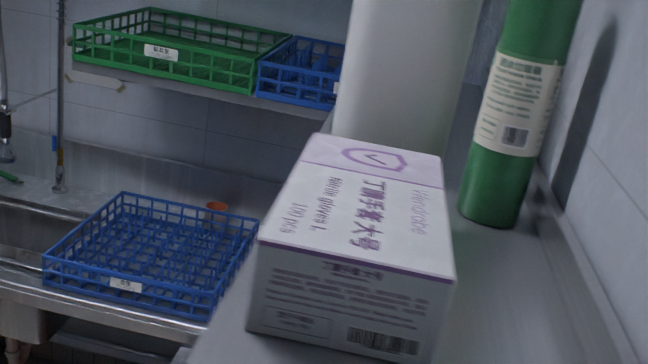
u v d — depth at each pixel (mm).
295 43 2068
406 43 617
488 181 583
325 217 401
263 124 2207
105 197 2329
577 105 605
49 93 2100
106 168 2331
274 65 1603
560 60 543
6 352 2165
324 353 378
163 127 2264
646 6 471
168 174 2304
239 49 2101
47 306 1715
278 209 400
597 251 474
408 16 607
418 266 361
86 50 1727
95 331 2635
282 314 377
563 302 485
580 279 459
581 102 594
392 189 466
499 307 462
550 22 525
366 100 642
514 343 422
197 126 2245
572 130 604
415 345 374
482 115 581
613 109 503
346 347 380
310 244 363
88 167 2340
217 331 380
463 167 752
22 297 1717
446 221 428
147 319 1682
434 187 485
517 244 571
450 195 658
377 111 645
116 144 2315
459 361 393
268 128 2210
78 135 2323
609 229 460
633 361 361
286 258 364
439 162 544
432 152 658
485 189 587
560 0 518
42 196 2252
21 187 2289
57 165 2270
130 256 1979
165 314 1731
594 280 451
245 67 1887
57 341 2685
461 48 620
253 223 2327
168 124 2258
